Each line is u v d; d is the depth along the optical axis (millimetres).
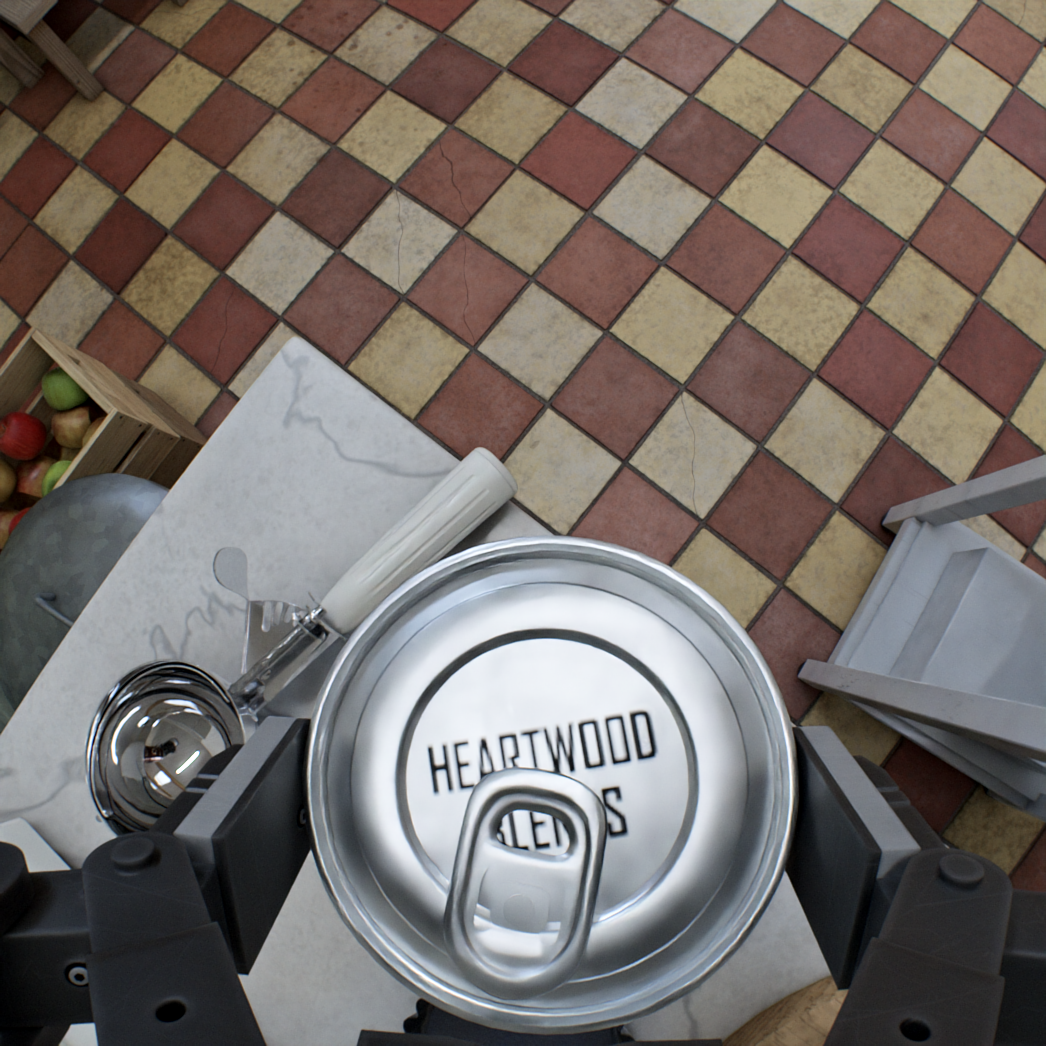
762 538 1149
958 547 979
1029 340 1150
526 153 1250
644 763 110
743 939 99
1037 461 709
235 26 1335
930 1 1228
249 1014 51
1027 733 496
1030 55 1202
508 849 108
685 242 1210
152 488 806
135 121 1327
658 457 1175
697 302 1197
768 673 109
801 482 1154
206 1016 50
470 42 1285
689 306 1198
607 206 1227
